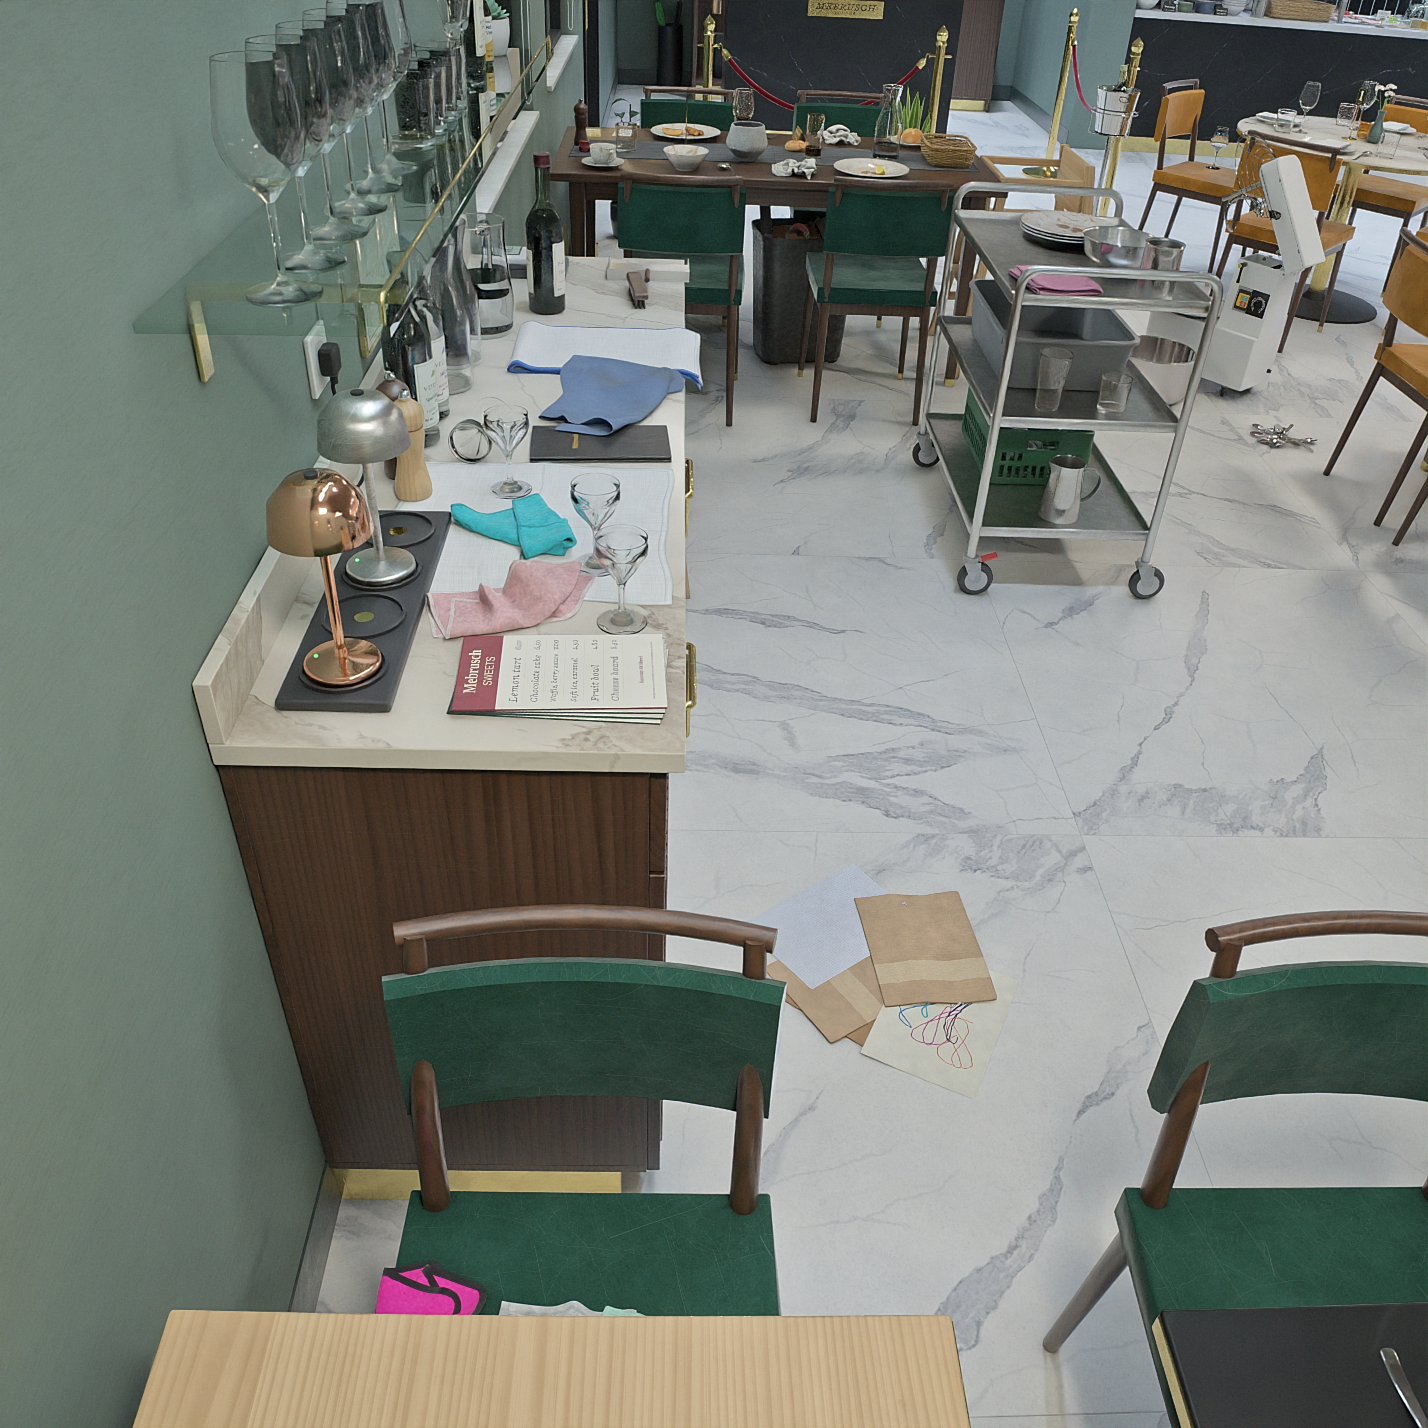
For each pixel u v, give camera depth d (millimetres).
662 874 1448
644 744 1327
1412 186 5888
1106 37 8012
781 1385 949
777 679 3042
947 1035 2169
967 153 4358
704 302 4058
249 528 1422
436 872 1432
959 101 9394
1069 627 3294
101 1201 1057
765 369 4735
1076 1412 1647
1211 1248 1349
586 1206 1366
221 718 1285
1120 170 7937
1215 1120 2041
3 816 893
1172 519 3842
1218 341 4619
